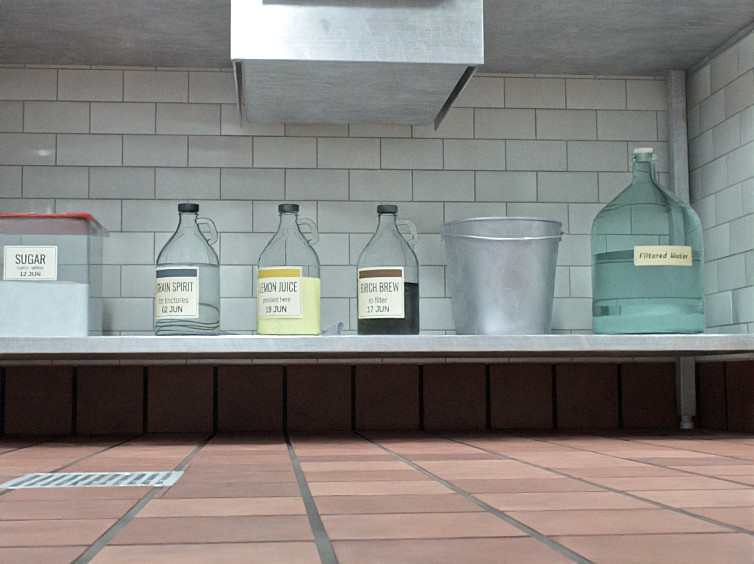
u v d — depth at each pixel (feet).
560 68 8.932
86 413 8.509
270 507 3.411
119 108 8.760
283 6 6.787
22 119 8.683
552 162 9.048
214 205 8.762
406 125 8.962
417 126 8.970
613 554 2.445
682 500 3.527
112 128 8.741
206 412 8.594
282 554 2.478
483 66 8.860
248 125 8.843
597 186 9.067
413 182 8.927
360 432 8.416
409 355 7.747
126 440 7.562
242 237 8.760
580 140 9.090
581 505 3.406
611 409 8.891
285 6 6.788
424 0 6.873
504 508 3.341
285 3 6.789
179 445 6.868
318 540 2.735
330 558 2.455
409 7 6.860
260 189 8.807
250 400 8.633
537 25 7.847
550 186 9.028
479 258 7.589
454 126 8.999
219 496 3.752
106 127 8.737
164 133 8.776
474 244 7.605
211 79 8.848
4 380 8.483
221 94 8.845
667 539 2.669
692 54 8.573
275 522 3.045
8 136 8.660
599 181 9.071
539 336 6.832
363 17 6.827
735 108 8.234
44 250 7.148
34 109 8.698
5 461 5.525
